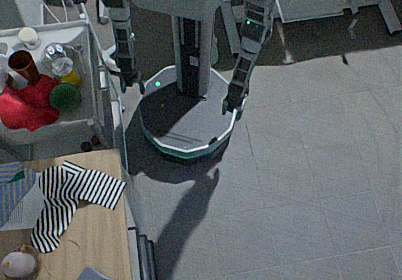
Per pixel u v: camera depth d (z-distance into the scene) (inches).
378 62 90.21
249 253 73.90
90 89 51.43
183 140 71.41
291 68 89.41
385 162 80.98
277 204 77.48
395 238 75.15
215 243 74.62
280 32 93.19
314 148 82.04
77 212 42.17
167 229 75.48
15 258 37.23
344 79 88.41
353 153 81.69
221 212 76.79
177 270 72.65
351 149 82.02
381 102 86.27
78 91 48.99
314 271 72.78
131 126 83.65
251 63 51.47
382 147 82.24
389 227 75.94
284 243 74.64
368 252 74.15
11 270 36.74
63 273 39.81
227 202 77.55
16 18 74.04
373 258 73.75
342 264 73.27
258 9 41.52
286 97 86.57
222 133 72.05
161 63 89.67
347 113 85.19
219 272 72.58
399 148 82.18
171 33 92.85
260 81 88.06
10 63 46.61
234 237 75.01
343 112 85.28
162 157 78.33
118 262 40.25
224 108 63.69
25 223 41.67
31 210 42.20
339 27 93.86
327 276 72.47
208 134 71.96
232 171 79.99
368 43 92.17
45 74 52.25
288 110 85.37
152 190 78.36
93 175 43.58
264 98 86.43
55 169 43.78
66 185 42.50
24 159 55.98
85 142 61.09
